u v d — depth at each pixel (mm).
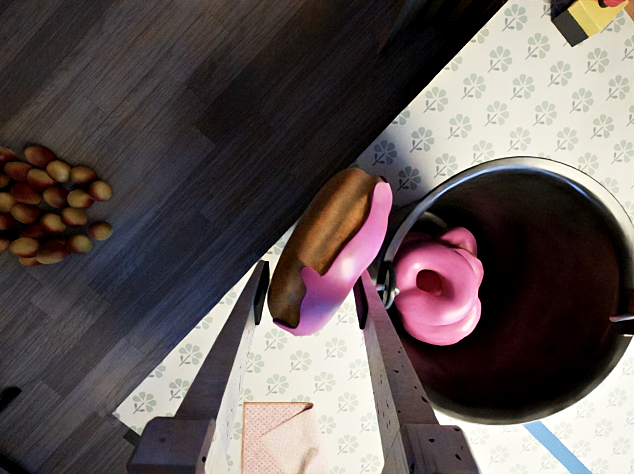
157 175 1338
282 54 1308
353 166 535
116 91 1285
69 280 1370
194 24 1272
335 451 602
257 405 577
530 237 407
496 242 472
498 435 621
